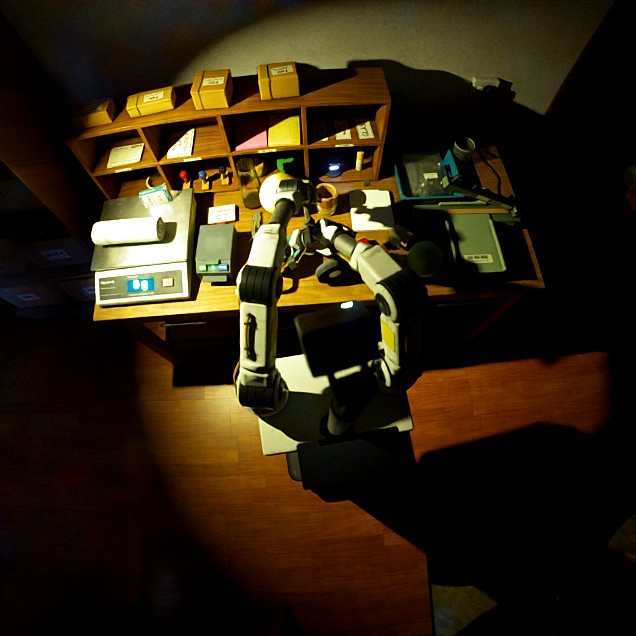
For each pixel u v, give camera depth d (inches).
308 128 49.43
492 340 77.52
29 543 64.94
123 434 72.91
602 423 70.14
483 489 67.00
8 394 76.09
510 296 54.53
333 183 55.81
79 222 53.49
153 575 63.19
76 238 53.23
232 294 50.06
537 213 88.33
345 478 26.43
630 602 41.31
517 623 57.83
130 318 49.57
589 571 55.10
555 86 51.31
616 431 69.35
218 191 55.49
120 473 70.15
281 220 35.82
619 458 67.11
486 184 55.36
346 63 48.71
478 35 44.09
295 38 44.56
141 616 57.33
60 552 64.42
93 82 46.69
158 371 77.38
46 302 77.84
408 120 59.28
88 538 65.50
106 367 77.91
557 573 55.92
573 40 44.09
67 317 82.30
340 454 27.03
